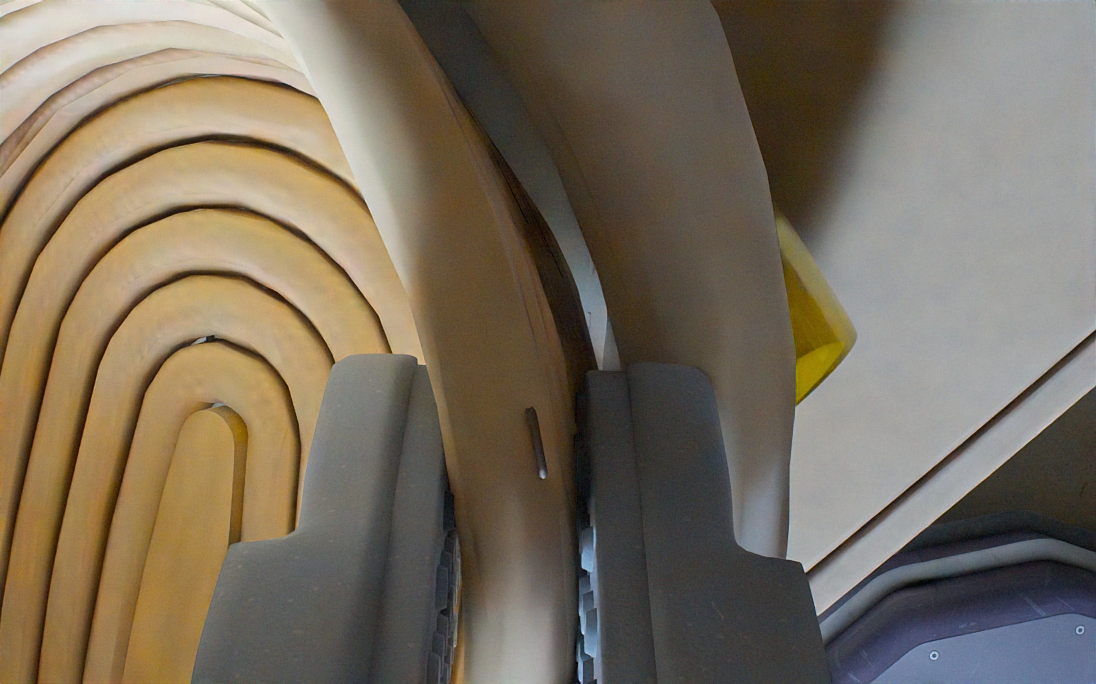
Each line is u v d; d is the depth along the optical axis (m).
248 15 0.152
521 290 0.103
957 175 0.369
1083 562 1.118
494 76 0.196
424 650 0.084
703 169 0.118
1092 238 0.369
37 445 0.201
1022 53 0.362
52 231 0.200
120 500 0.196
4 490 0.205
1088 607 1.041
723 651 0.083
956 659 1.056
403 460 0.101
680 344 0.119
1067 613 1.043
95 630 0.199
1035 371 0.376
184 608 0.192
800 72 0.368
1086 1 0.358
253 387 0.185
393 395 0.107
